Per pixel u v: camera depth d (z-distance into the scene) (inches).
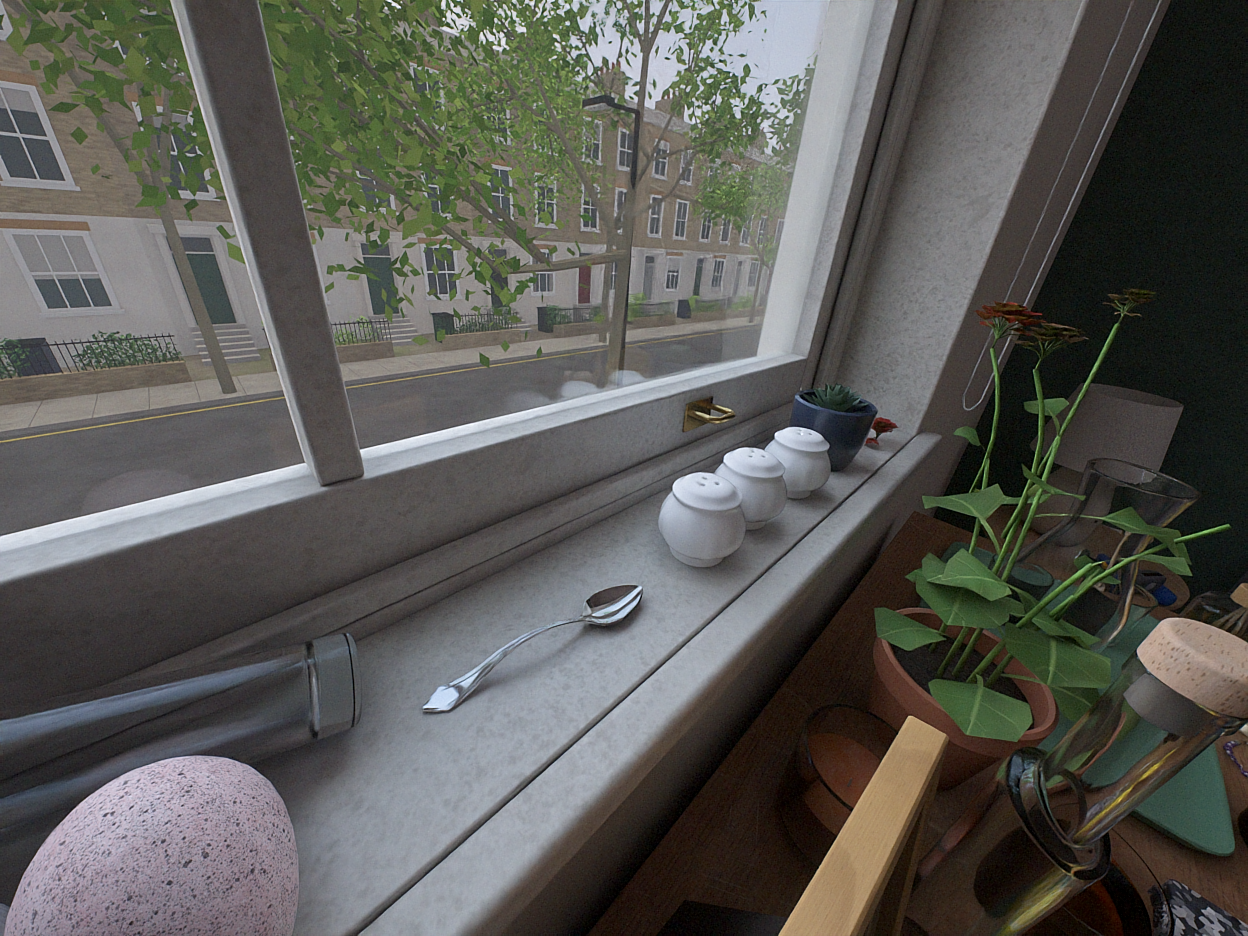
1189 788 14.20
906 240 21.26
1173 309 45.00
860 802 6.39
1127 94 41.74
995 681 13.63
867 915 5.29
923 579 12.23
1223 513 46.33
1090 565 8.89
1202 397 45.23
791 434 15.78
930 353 21.87
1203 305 43.52
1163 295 45.22
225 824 4.82
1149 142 43.04
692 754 14.59
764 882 11.62
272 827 5.19
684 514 11.69
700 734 14.32
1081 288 49.40
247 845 4.84
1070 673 9.77
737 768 14.22
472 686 8.56
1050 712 11.95
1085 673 9.73
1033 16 16.32
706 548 11.57
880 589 22.51
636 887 11.37
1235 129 39.26
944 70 18.54
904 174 20.57
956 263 20.14
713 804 13.24
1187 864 12.40
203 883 4.41
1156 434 39.63
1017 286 32.37
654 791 12.99
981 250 19.39
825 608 23.36
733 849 12.25
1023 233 24.48
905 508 33.43
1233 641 5.46
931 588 12.09
